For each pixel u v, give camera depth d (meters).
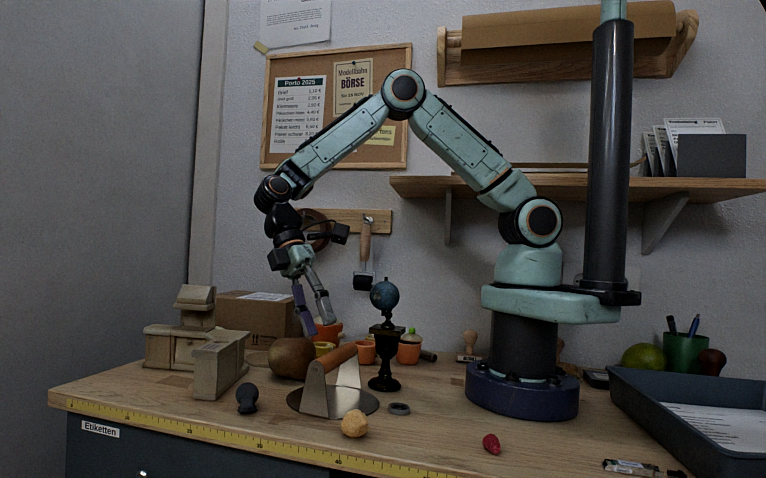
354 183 1.056
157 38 1.001
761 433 0.517
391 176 0.828
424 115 0.623
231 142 1.158
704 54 0.844
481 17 0.853
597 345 0.894
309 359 0.687
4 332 0.676
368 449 0.464
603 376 0.756
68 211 0.786
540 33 0.813
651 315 0.866
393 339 0.669
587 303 0.532
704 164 0.700
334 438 0.488
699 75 0.846
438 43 0.895
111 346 0.912
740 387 0.626
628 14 0.770
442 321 0.989
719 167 0.693
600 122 0.565
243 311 0.901
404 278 1.016
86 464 0.591
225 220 1.159
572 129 0.915
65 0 0.749
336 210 1.050
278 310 0.888
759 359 0.807
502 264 0.644
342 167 1.048
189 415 0.530
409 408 0.578
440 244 0.993
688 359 0.747
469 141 0.624
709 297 0.836
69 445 0.600
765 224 0.808
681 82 0.856
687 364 0.748
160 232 1.057
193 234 1.168
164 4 1.018
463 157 0.625
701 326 0.839
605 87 0.561
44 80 0.721
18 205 0.689
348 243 1.058
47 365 0.758
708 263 0.837
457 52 0.977
